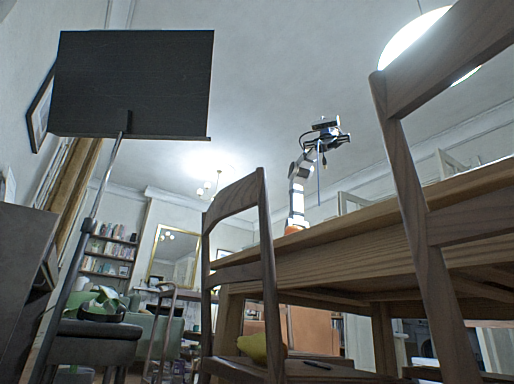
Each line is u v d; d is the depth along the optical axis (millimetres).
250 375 564
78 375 1630
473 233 269
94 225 627
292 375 549
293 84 3141
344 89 3147
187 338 4176
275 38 2668
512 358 2422
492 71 2801
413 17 2399
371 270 546
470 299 1138
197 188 5710
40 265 855
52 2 1225
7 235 806
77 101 774
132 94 763
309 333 2248
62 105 776
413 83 343
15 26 985
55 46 1450
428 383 2087
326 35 2602
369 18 2435
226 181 5336
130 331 1073
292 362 796
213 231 6765
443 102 3202
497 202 257
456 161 3243
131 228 5831
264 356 656
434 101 3199
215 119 3773
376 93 389
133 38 782
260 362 662
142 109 755
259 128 3867
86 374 1664
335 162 4464
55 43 1435
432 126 3563
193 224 6157
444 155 3103
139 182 5680
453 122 3471
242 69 3015
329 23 2501
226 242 6844
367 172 4568
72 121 768
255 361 666
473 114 3328
